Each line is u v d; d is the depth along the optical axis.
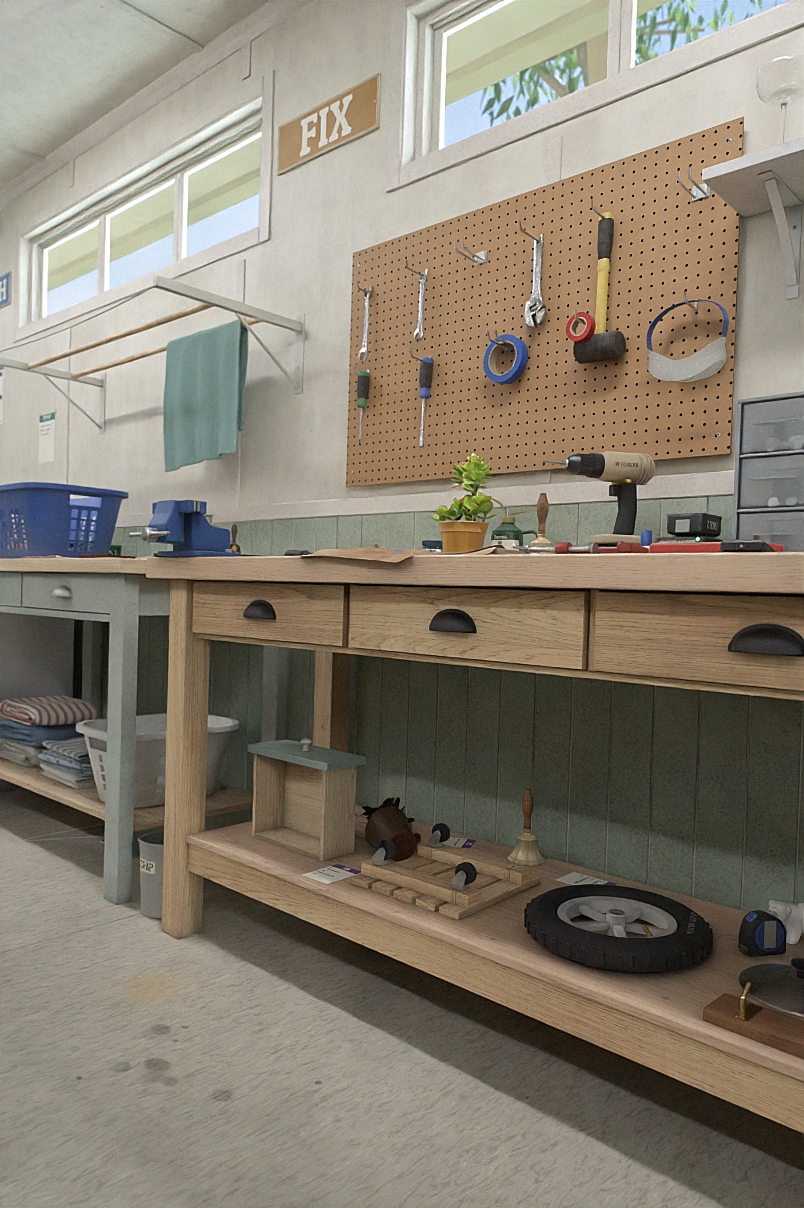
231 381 2.617
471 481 1.889
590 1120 1.379
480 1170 1.251
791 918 1.502
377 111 2.390
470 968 1.466
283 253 2.678
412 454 2.275
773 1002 1.260
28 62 3.018
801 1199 1.211
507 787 2.086
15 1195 1.171
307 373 2.599
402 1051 1.568
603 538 1.721
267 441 2.727
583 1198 1.199
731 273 1.702
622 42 1.980
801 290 1.636
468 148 2.175
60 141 3.553
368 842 1.949
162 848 2.139
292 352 2.646
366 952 1.992
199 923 2.073
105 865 2.273
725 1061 1.169
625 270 1.859
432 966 1.524
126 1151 1.268
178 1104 1.387
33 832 2.858
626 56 1.973
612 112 1.908
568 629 1.325
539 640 1.361
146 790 2.438
